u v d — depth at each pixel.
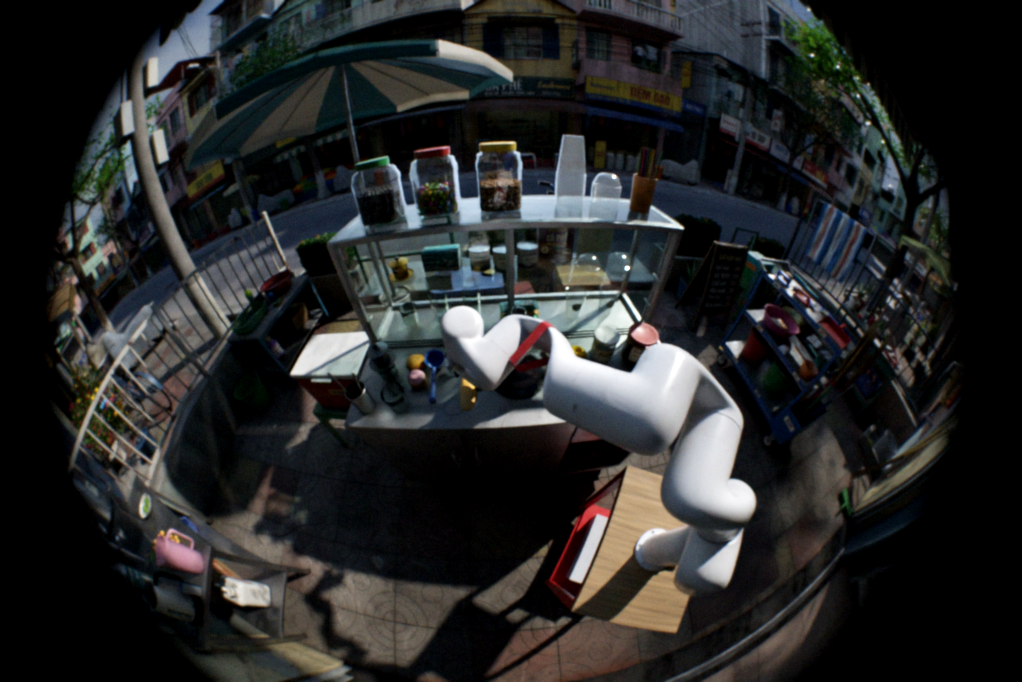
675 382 0.242
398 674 0.459
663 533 0.458
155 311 0.741
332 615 0.650
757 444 1.266
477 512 1.202
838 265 1.466
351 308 2.593
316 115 1.520
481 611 0.797
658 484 0.636
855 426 1.003
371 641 0.588
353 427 0.720
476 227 0.676
